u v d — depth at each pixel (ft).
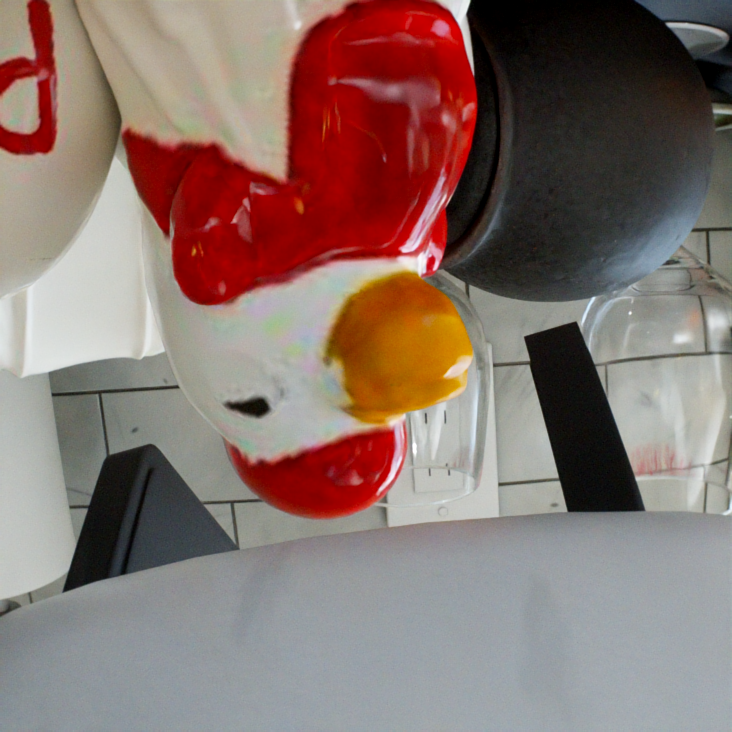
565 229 0.612
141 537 0.189
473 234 0.620
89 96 0.304
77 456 1.584
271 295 0.298
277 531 1.603
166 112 0.291
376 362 0.293
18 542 1.151
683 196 0.621
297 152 0.283
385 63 0.278
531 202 0.602
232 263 0.286
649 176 0.593
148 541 0.191
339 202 0.288
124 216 0.515
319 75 0.269
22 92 0.276
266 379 0.310
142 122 0.306
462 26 0.449
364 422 0.323
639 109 0.574
